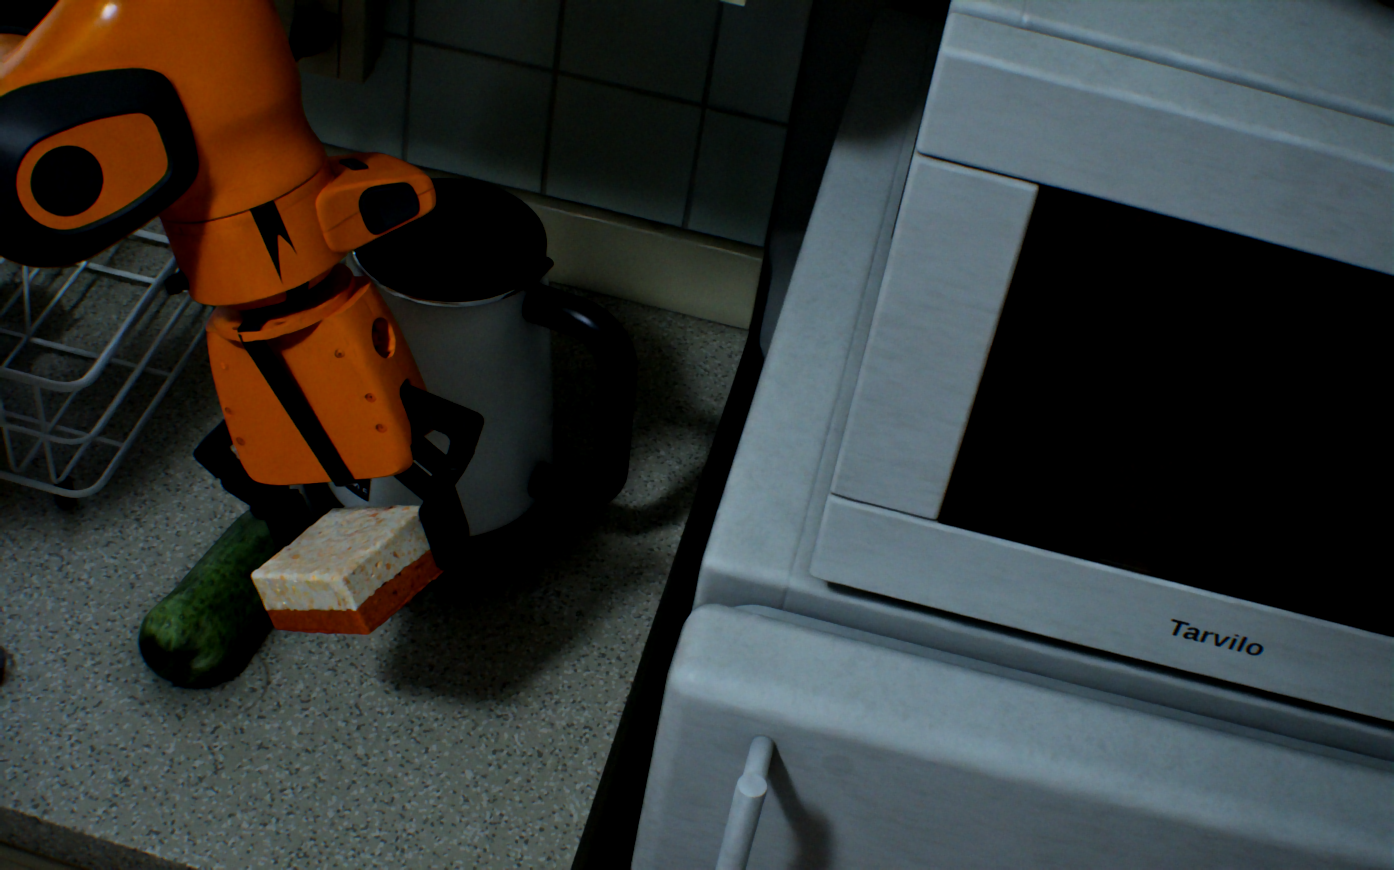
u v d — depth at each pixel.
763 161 1.342
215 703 1.102
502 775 1.094
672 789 0.790
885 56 1.118
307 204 0.880
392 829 1.054
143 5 0.810
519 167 1.392
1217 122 0.592
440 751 1.100
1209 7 0.644
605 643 1.181
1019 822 0.756
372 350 0.923
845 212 0.990
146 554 1.181
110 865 1.037
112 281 1.375
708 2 1.267
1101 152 0.609
